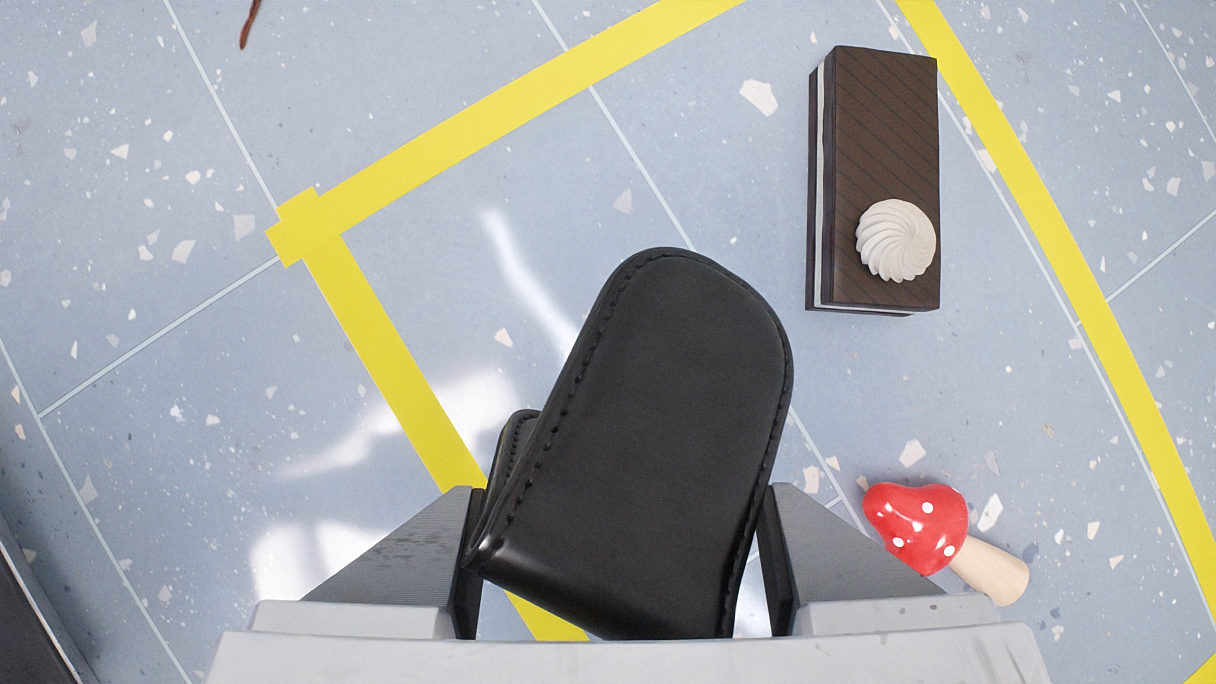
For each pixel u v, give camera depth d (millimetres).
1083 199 444
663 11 427
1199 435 443
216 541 389
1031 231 439
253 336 397
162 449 389
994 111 441
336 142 407
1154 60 456
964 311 432
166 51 402
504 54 418
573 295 413
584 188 417
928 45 440
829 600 121
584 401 134
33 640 333
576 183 417
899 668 90
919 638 94
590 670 92
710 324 151
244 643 94
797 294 424
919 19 441
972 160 438
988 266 435
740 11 431
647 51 425
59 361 387
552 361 410
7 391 383
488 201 412
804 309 424
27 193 390
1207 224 452
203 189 399
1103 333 440
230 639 94
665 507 132
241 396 395
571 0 423
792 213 426
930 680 89
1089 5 454
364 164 408
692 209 422
